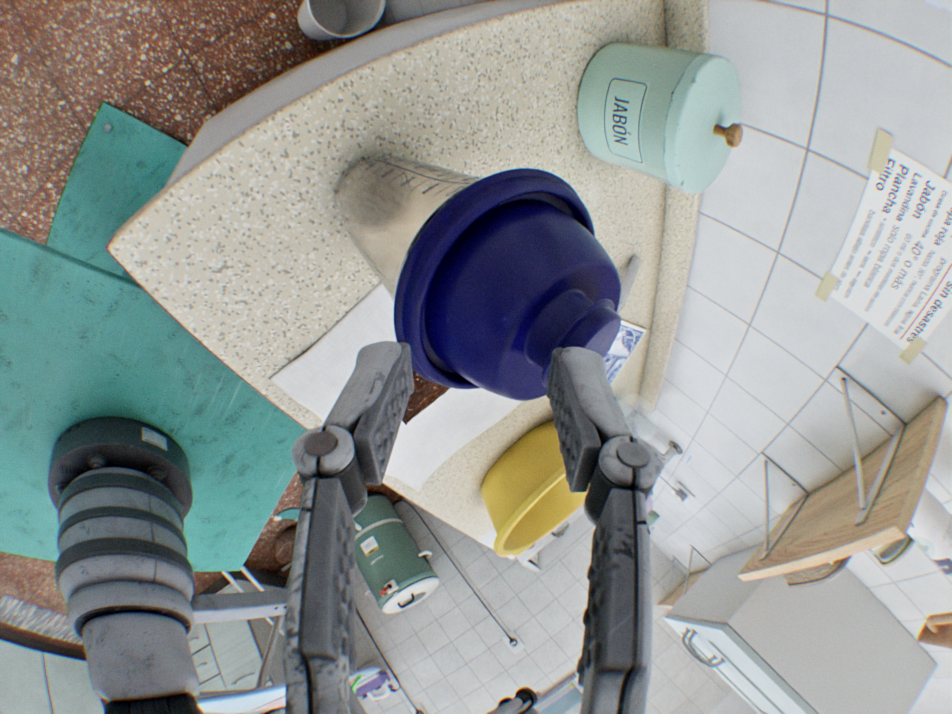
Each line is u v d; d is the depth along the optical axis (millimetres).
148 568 242
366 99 205
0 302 172
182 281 200
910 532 234
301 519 52
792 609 515
